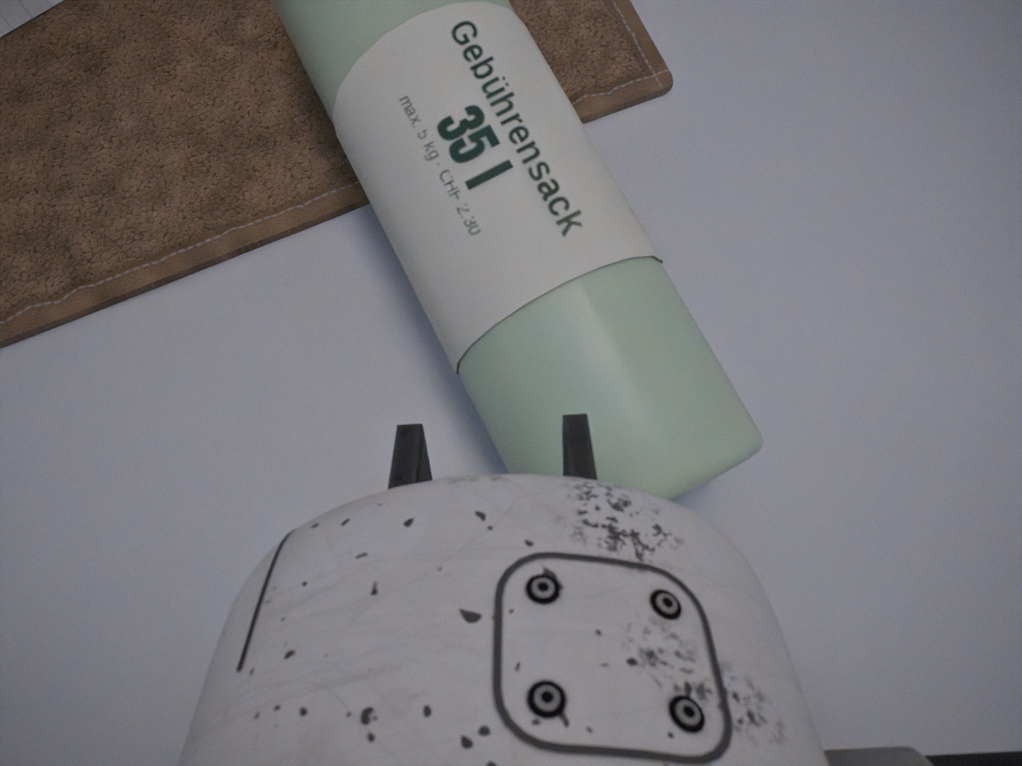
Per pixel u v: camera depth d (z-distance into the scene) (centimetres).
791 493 22.6
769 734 7.3
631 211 19.5
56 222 23.8
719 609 8.3
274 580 9.0
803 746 7.6
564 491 9.1
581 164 18.6
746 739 7.1
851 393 23.6
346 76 19.7
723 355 23.8
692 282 24.4
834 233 25.1
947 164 25.9
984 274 24.8
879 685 21.2
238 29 26.0
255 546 21.7
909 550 22.3
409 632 7.5
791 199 25.4
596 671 7.2
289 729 7.1
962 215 25.4
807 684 21.1
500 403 18.2
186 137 24.8
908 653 21.5
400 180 19.0
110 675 20.6
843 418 23.3
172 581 21.3
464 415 22.9
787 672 8.4
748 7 27.5
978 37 27.5
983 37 27.5
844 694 21.1
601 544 8.4
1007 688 21.3
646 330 17.3
